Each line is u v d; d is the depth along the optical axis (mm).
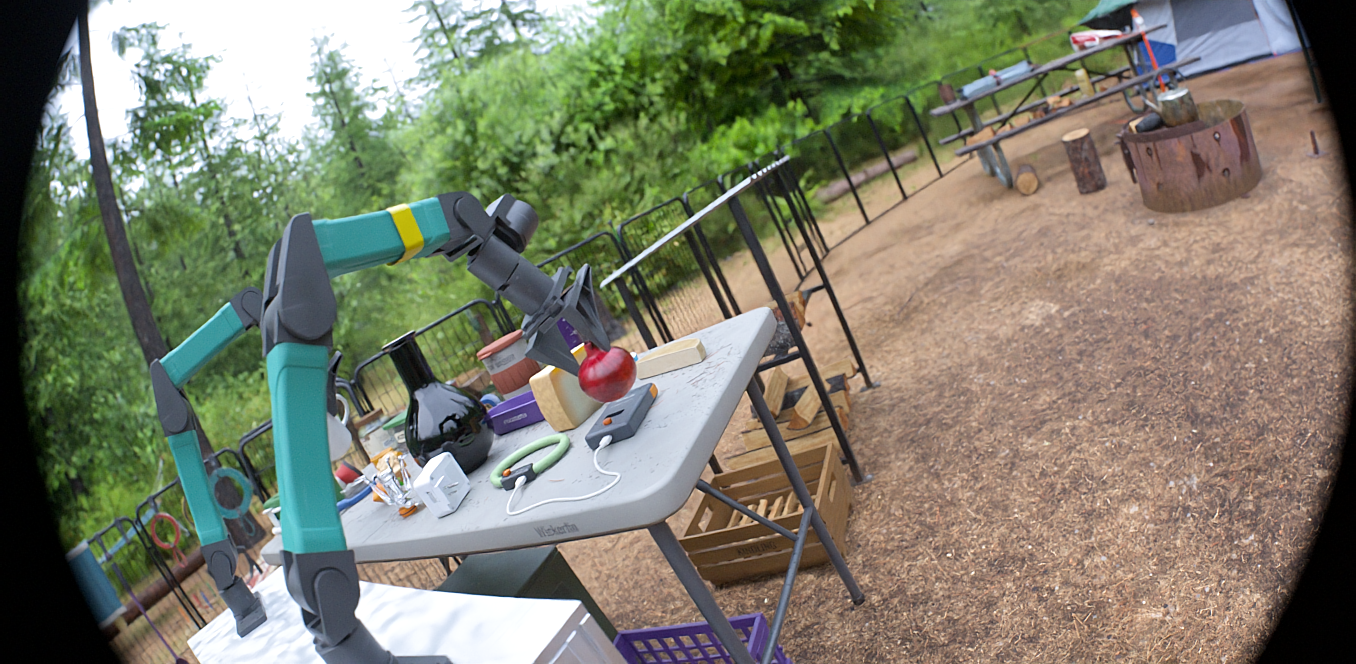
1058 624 862
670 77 9160
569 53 8533
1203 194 1966
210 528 721
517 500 748
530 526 675
